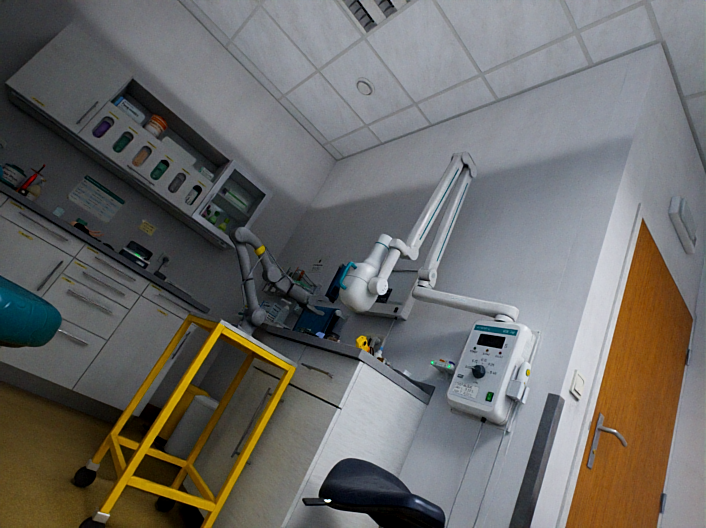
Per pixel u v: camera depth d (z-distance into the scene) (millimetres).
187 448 2452
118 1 3067
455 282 2033
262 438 1639
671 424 2047
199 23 3431
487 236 2067
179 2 3334
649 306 1872
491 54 2489
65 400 2440
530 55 2384
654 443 1897
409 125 3336
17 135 2701
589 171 1857
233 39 3417
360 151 3940
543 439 1331
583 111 2118
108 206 3014
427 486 1512
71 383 2403
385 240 1788
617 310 1647
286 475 1420
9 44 2681
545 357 1490
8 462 1448
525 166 2180
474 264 2015
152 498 1794
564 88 2341
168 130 3264
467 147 2686
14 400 2076
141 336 2632
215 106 3507
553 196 1919
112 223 3030
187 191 3048
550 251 1748
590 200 1760
